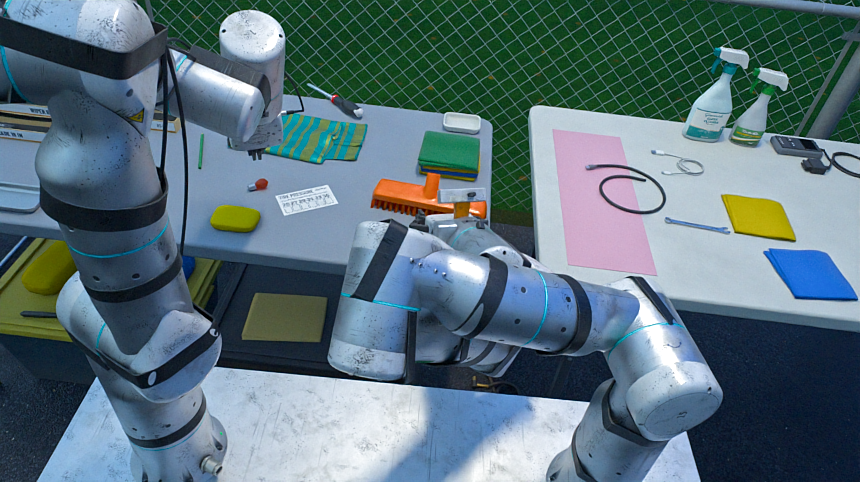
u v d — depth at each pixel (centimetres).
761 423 191.2
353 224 133.8
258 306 168.1
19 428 168.5
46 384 179.4
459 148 152.3
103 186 56.5
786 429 190.3
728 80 162.7
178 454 95.7
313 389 117.4
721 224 145.6
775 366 209.1
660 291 86.9
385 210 138.4
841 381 206.8
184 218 79.0
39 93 52.0
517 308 73.0
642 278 87.3
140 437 90.6
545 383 195.4
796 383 204.4
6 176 135.6
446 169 148.0
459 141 154.1
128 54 50.9
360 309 68.6
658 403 75.0
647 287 85.8
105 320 69.1
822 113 215.0
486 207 137.8
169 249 67.3
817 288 130.0
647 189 153.9
